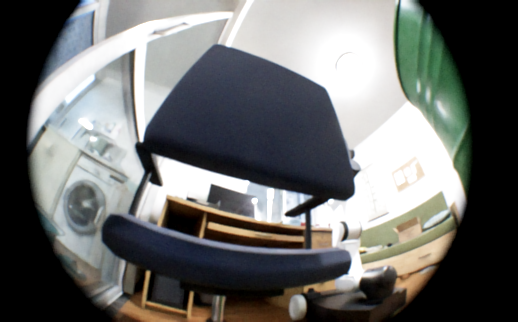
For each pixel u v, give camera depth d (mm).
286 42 1654
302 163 249
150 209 881
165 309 427
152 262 135
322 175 251
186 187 1581
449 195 758
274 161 232
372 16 1067
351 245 708
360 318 236
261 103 294
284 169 232
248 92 300
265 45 1719
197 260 156
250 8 1351
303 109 336
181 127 209
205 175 1771
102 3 803
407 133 1779
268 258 191
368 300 312
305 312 526
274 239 961
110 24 1236
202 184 1690
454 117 110
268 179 228
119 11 1115
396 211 1592
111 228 132
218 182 1796
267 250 214
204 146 208
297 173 237
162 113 210
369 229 1811
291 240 1004
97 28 1090
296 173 237
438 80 130
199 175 1736
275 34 1589
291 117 303
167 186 1350
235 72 326
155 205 976
